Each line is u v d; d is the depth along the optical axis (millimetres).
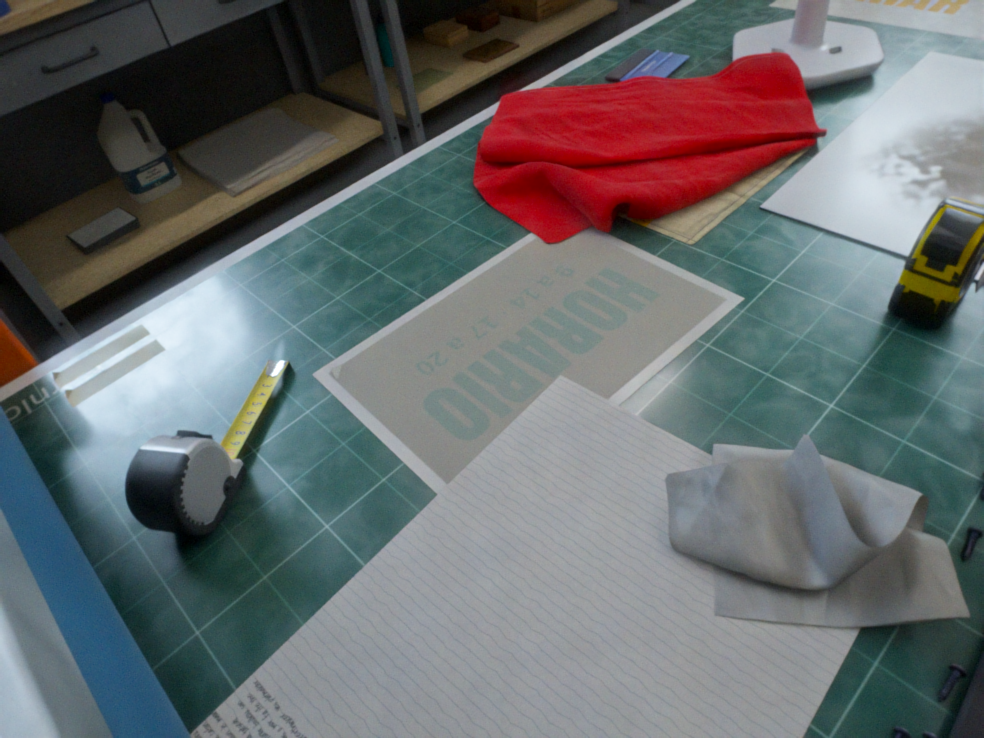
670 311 552
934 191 616
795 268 570
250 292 650
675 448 457
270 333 602
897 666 344
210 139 2489
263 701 374
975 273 506
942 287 479
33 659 225
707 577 391
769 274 569
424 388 527
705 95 807
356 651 387
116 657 319
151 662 399
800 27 801
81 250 2123
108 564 452
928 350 488
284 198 2561
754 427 461
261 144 2461
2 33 1510
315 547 440
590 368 519
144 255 2065
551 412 493
